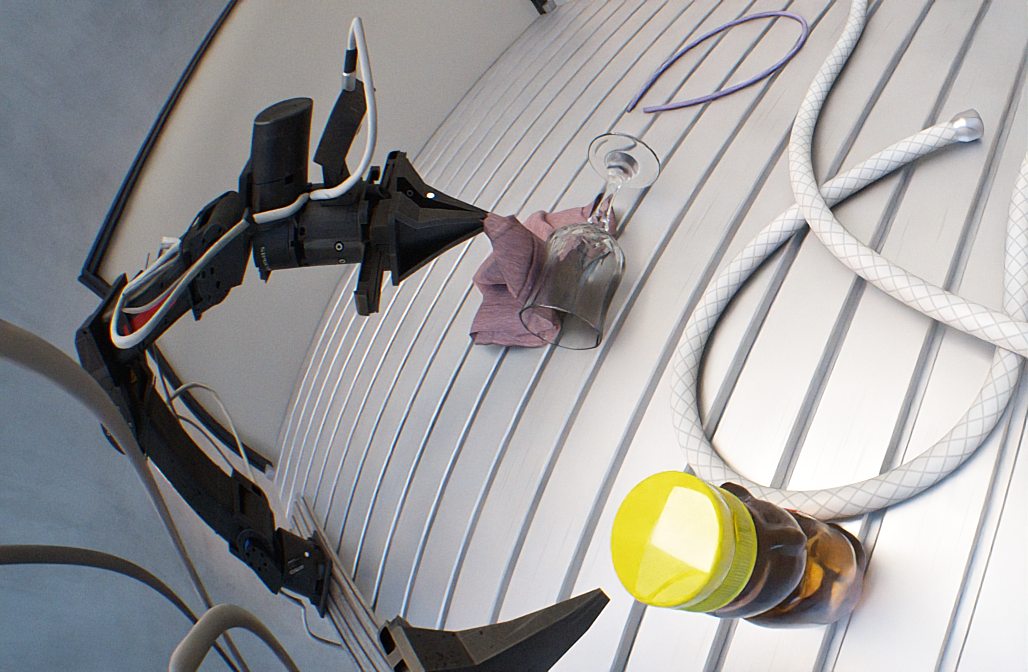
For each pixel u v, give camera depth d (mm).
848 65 467
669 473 151
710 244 390
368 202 226
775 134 437
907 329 330
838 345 347
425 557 310
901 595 262
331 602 280
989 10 479
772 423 316
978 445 281
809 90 432
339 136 180
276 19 213
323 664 714
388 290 477
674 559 139
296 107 157
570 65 608
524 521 314
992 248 347
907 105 426
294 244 191
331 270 520
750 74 490
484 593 291
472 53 669
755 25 540
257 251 162
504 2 687
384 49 496
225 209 121
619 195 441
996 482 293
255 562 185
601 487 316
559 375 361
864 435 304
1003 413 297
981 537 281
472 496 328
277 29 231
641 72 543
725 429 319
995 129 397
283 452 414
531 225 410
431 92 619
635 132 484
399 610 292
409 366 406
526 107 588
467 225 304
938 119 412
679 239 399
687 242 396
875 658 250
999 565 262
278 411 434
